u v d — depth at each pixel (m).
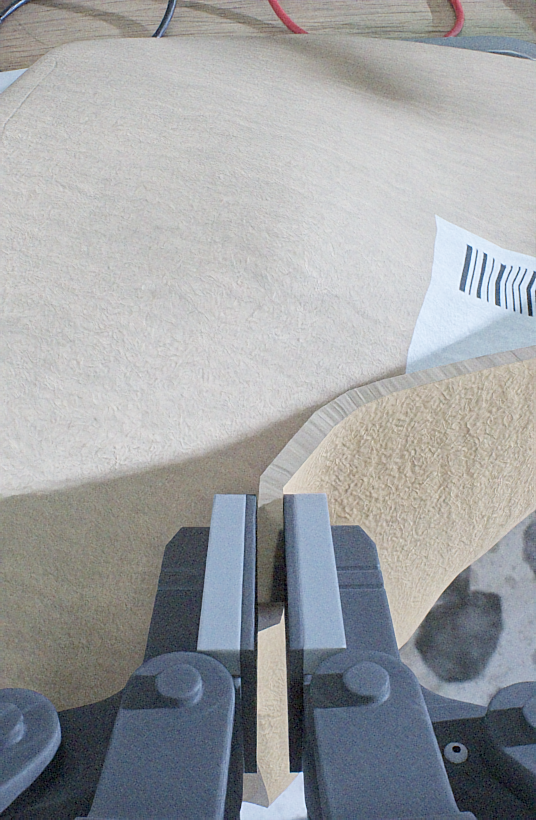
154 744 0.074
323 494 0.118
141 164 0.178
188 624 0.097
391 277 0.185
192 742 0.074
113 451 0.157
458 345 0.192
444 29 0.331
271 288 0.167
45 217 0.165
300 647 0.088
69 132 0.182
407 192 0.203
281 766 0.153
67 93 0.194
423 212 0.201
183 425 0.163
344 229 0.180
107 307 0.159
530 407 0.139
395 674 0.082
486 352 0.193
